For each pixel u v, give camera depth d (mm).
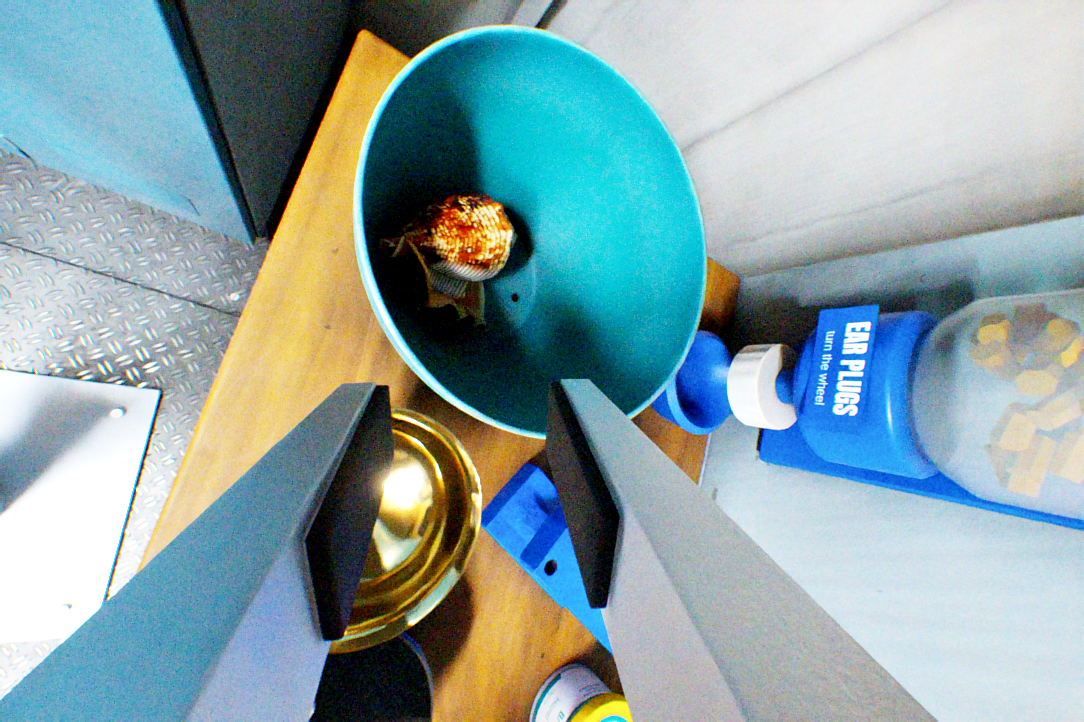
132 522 829
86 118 473
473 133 244
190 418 875
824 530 314
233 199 602
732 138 944
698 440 413
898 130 643
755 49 789
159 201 718
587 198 285
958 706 234
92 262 806
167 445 857
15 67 404
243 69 438
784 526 338
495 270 252
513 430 182
